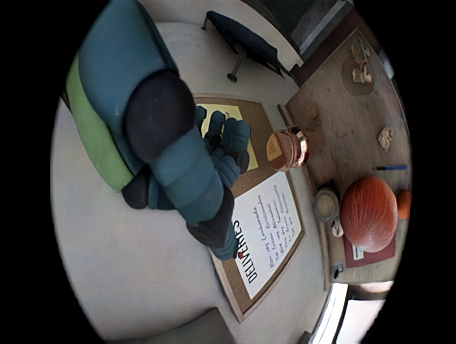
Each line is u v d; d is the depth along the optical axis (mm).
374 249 65
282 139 148
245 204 167
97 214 69
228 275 126
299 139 158
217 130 89
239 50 206
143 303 72
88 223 55
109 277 56
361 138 144
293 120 345
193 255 127
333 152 238
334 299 502
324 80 201
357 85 113
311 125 288
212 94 197
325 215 229
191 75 210
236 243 52
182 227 131
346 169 205
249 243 152
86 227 51
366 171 142
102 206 77
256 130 230
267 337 120
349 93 144
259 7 359
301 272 207
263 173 204
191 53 237
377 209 66
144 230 105
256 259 150
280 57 685
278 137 154
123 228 90
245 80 309
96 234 61
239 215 158
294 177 282
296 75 884
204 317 95
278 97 400
